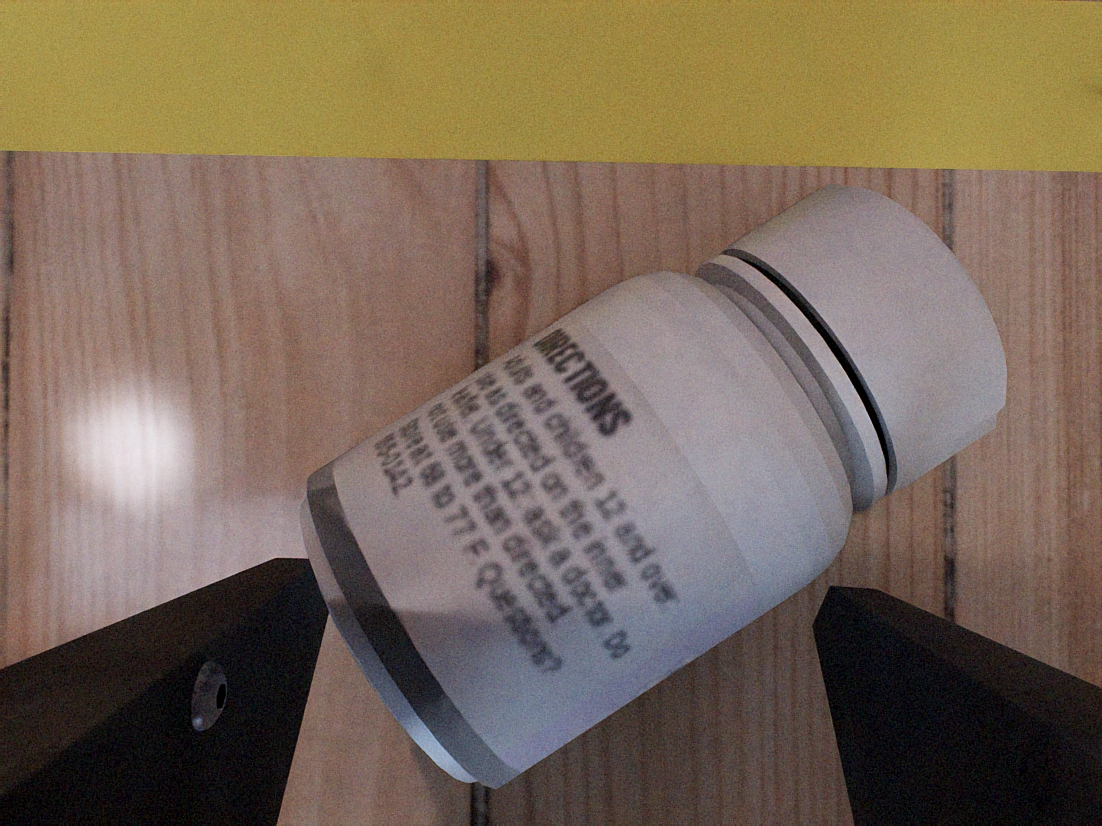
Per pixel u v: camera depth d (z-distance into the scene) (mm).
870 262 106
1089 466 151
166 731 72
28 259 141
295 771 142
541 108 146
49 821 55
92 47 141
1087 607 150
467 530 98
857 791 110
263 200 143
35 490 140
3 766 53
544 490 98
